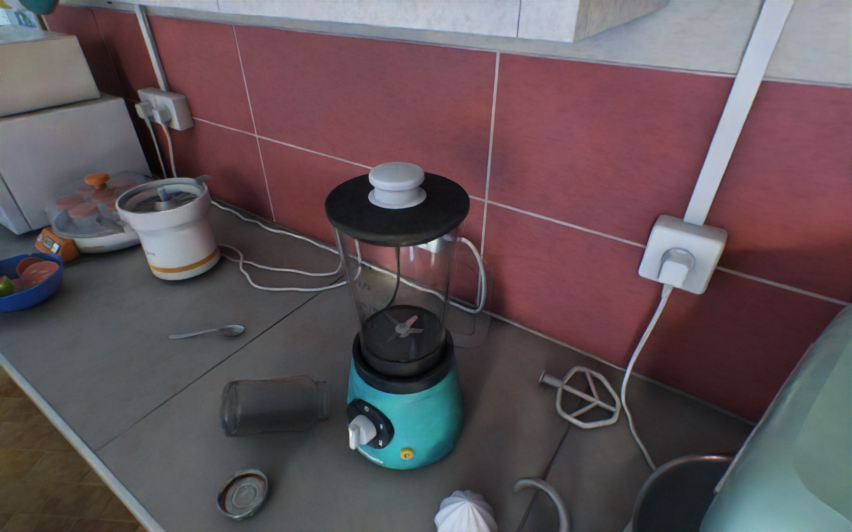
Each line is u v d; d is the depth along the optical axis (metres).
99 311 0.887
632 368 0.744
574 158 0.635
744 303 0.594
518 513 0.561
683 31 0.506
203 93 1.087
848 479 0.253
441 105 0.721
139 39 1.138
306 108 0.904
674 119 0.542
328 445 0.641
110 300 0.916
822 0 0.435
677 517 0.455
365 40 0.746
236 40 0.931
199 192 0.966
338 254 1.052
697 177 0.557
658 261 0.594
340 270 0.998
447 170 0.774
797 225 0.521
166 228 0.873
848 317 0.372
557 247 0.719
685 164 0.558
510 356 0.781
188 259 0.939
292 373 0.752
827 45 0.447
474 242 0.814
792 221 0.522
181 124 1.150
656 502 0.438
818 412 0.289
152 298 0.920
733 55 0.491
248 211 1.222
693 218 0.570
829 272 0.525
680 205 0.583
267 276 0.981
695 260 0.566
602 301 0.718
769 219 0.534
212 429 0.663
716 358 0.652
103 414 0.687
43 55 1.067
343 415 0.683
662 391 0.716
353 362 0.584
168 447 0.640
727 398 0.671
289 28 0.840
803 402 0.299
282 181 1.068
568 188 0.662
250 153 1.091
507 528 0.546
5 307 0.840
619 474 0.602
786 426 0.285
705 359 0.662
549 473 0.603
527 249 0.755
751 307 0.591
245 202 1.212
